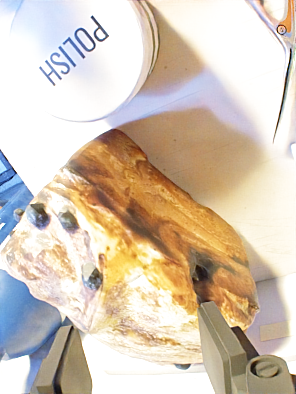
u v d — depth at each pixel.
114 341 0.208
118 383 0.340
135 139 0.270
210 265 0.228
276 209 0.283
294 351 0.254
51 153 0.295
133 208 0.200
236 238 0.290
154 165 0.282
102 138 0.234
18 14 0.167
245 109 0.234
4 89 0.262
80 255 0.173
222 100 0.234
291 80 0.202
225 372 0.083
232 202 0.289
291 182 0.264
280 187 0.269
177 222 0.240
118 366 0.338
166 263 0.186
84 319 0.193
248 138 0.248
